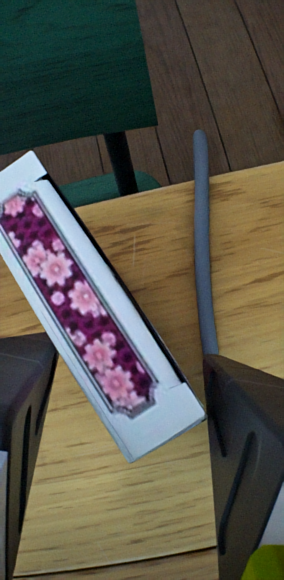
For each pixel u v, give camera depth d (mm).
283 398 83
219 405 100
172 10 1101
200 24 1086
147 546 173
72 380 189
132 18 290
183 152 1018
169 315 191
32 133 379
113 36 302
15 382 70
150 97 357
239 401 84
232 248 194
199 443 179
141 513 176
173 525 174
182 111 1039
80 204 517
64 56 313
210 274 192
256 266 191
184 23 1090
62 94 346
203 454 178
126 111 369
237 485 79
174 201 200
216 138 1018
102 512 177
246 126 1018
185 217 198
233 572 70
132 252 197
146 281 194
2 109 350
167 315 191
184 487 177
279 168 199
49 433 185
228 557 74
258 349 185
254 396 82
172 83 1056
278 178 198
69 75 330
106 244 199
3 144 385
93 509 178
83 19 287
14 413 59
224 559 76
